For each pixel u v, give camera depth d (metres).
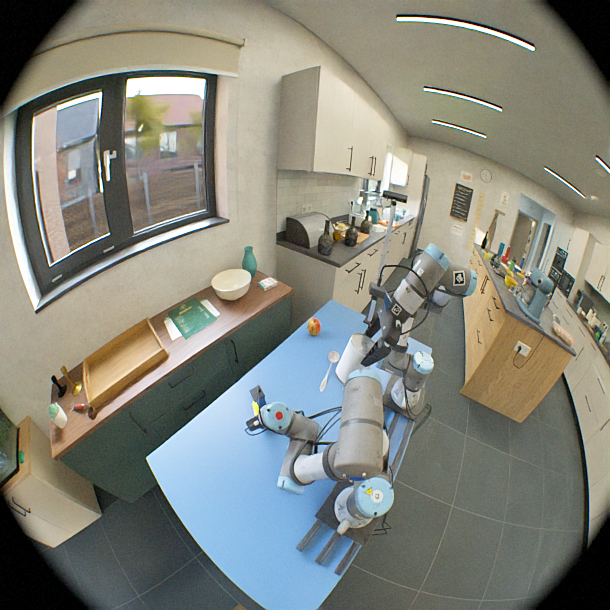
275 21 0.665
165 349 0.785
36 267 0.316
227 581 0.427
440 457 1.094
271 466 0.545
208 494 0.426
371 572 0.527
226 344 0.967
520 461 0.812
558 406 1.041
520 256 4.425
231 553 0.291
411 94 1.756
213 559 0.260
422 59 0.947
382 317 0.464
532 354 0.970
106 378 0.559
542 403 1.184
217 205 1.230
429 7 0.333
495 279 1.536
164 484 0.400
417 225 3.917
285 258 1.656
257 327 1.135
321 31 0.883
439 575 0.387
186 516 0.344
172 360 0.745
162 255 0.907
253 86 0.887
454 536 0.580
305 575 0.266
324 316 1.212
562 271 1.847
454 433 1.234
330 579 0.256
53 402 0.324
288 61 0.949
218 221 1.143
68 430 0.297
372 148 1.768
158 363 0.715
